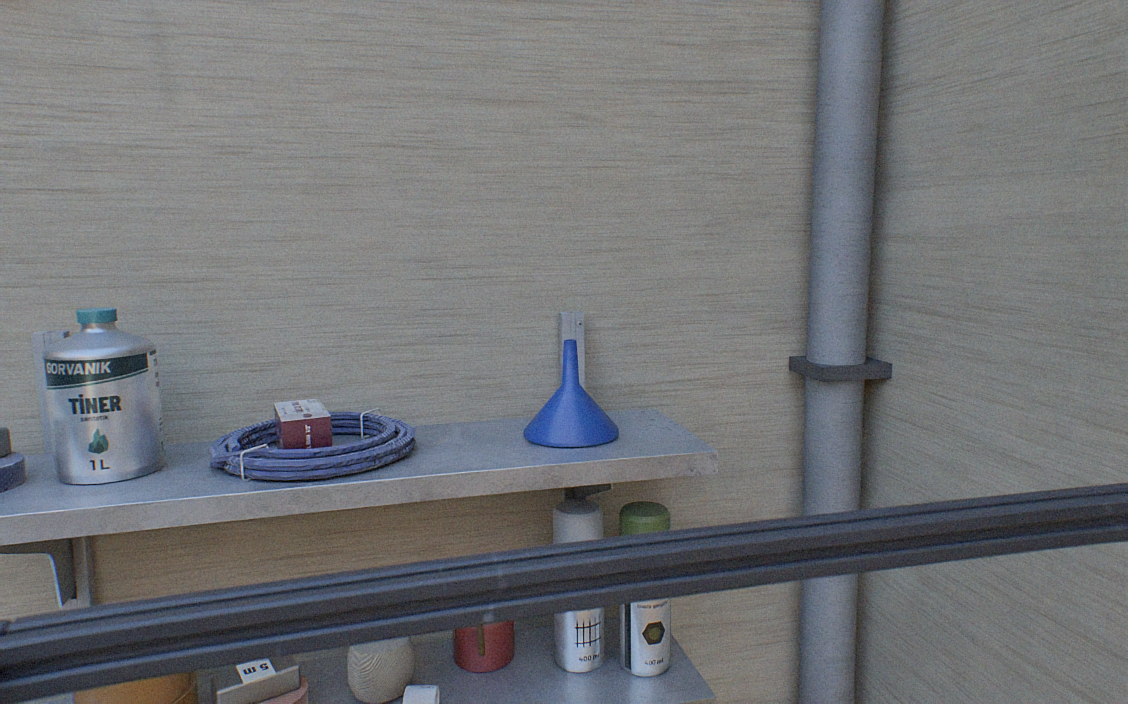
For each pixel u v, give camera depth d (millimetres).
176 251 1021
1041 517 371
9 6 950
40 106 968
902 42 1110
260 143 1025
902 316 1132
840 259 1129
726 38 1141
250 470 873
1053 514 373
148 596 1075
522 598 315
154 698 922
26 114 966
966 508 376
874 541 351
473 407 1135
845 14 1084
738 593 1277
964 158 1005
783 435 1255
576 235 1133
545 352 1148
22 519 798
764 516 1268
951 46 1020
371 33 1035
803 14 1162
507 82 1081
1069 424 874
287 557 1108
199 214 1021
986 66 965
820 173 1134
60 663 278
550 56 1089
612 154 1128
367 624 299
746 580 337
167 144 1002
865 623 1261
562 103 1102
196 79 999
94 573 1056
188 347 1040
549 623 1210
